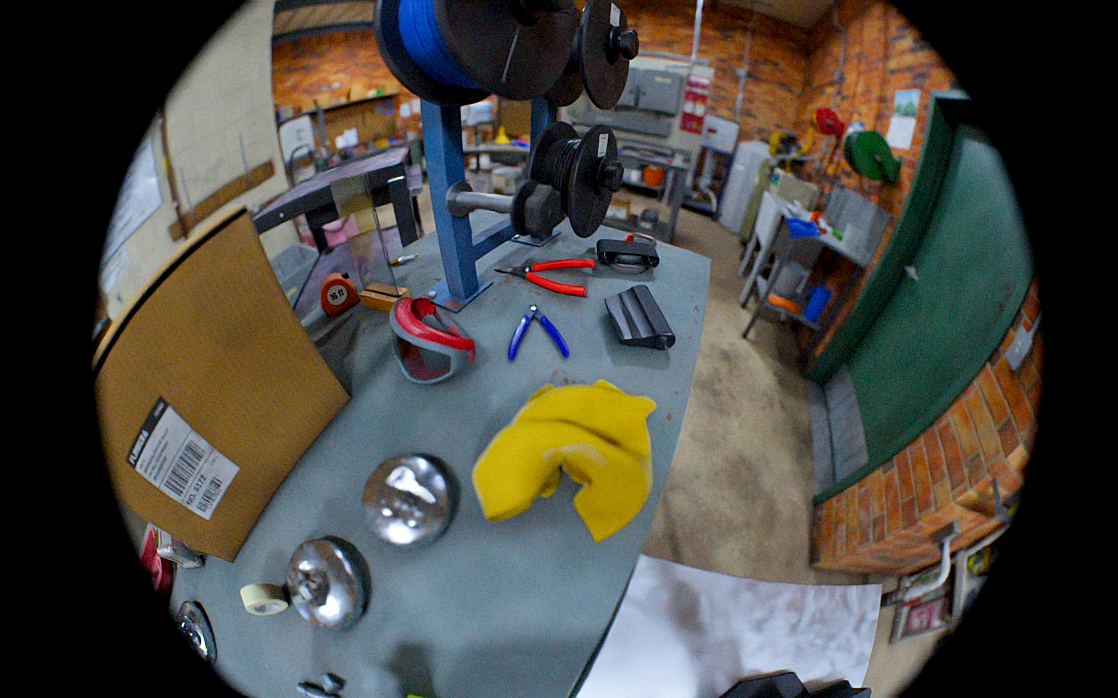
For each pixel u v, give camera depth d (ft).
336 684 0.247
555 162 1.478
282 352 0.678
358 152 11.032
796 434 4.110
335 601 0.444
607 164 1.574
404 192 2.072
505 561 0.709
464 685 0.402
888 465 1.915
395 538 0.647
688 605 0.718
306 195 1.573
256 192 2.808
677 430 1.062
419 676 0.391
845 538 2.090
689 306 1.642
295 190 2.050
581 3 7.340
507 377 1.201
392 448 0.925
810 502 3.193
